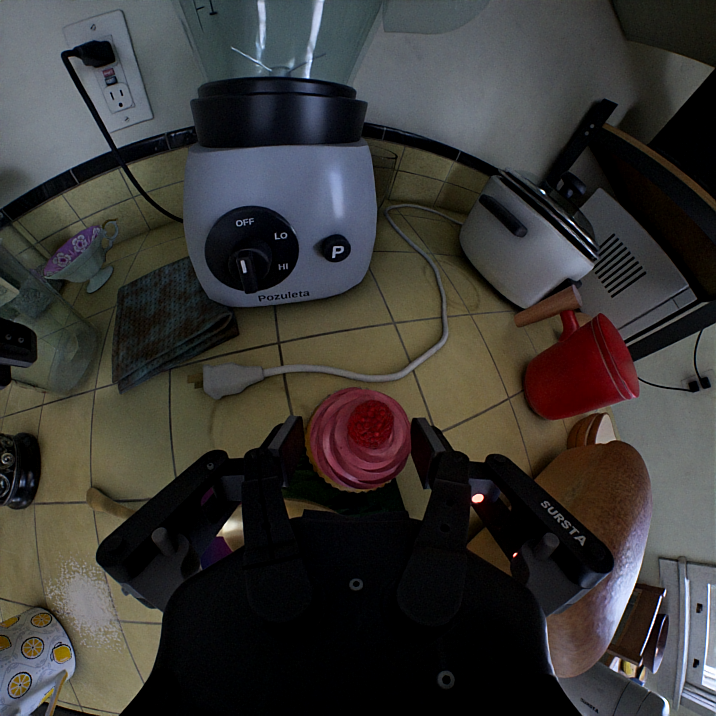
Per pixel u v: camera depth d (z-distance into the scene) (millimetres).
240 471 70
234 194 88
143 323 143
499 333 233
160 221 204
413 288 228
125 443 108
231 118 56
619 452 89
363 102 74
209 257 110
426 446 90
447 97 155
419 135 209
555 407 160
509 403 195
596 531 56
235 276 117
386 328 199
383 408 84
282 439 90
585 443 168
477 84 130
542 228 149
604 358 104
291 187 96
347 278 175
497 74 110
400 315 208
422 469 92
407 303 217
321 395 163
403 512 53
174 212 205
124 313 137
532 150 224
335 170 96
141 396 127
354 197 116
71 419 95
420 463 96
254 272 113
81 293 141
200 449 127
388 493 141
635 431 424
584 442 168
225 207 92
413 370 187
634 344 206
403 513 53
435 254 269
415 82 136
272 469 67
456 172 278
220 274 125
